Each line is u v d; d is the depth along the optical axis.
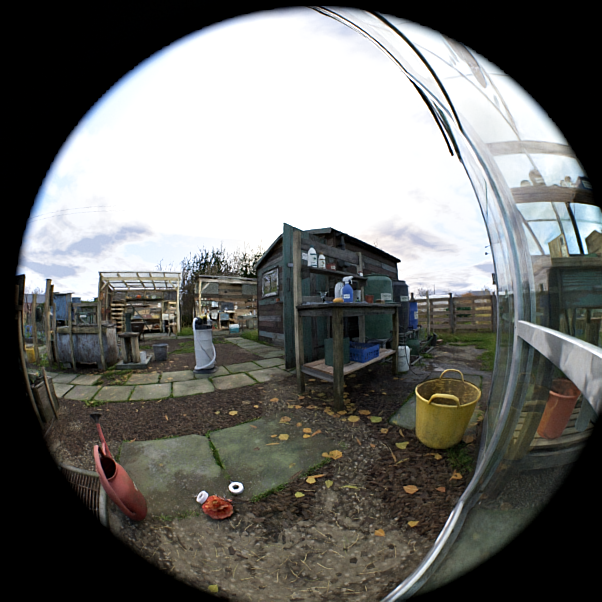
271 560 0.165
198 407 1.158
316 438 0.915
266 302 4.632
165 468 0.457
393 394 1.426
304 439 0.907
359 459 0.710
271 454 0.759
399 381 1.699
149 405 0.977
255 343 4.488
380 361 2.495
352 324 3.051
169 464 0.495
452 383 0.893
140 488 0.253
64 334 0.792
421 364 2.122
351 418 1.119
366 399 1.396
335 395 1.268
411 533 0.228
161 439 0.656
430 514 0.283
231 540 0.216
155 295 6.121
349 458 0.725
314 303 1.488
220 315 8.134
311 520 0.364
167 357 2.541
